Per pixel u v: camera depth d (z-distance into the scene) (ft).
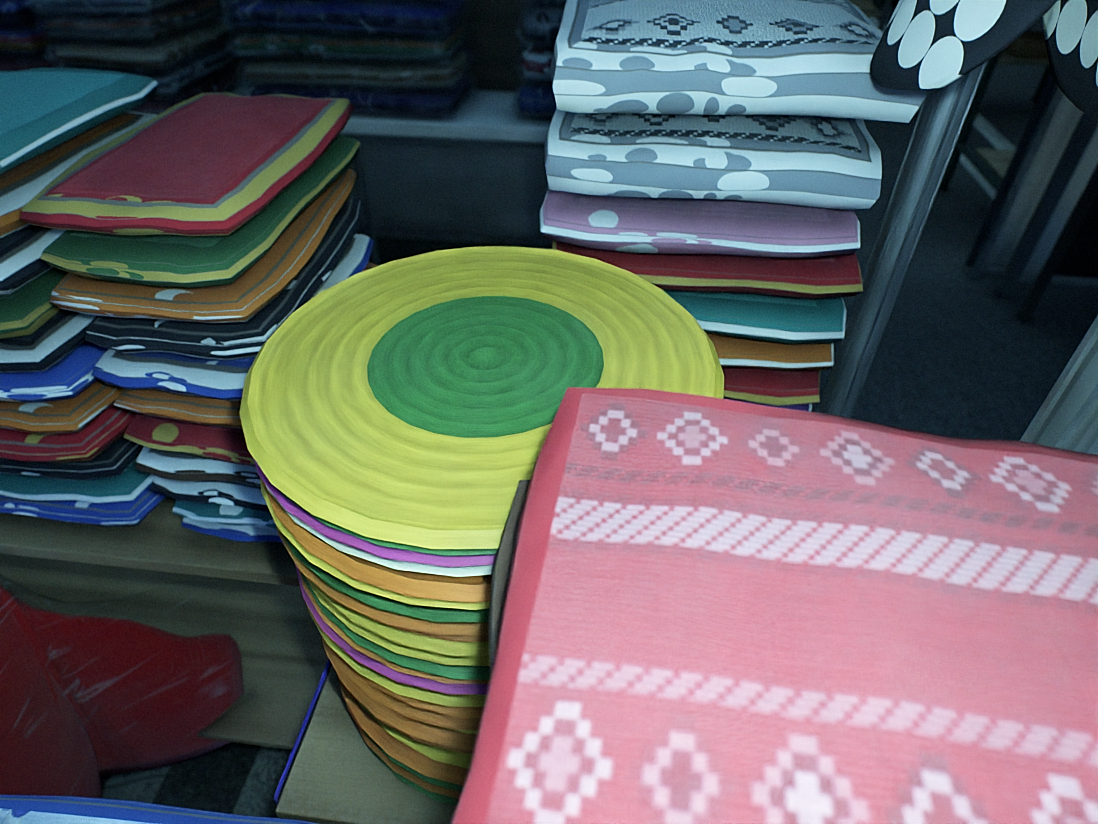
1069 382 1.152
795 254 1.773
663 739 0.543
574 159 1.740
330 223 2.079
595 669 0.596
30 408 2.035
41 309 1.851
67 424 2.018
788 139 1.694
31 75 2.125
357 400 1.232
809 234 1.769
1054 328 7.708
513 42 5.941
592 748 0.543
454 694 1.346
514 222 9.004
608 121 1.788
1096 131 7.329
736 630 0.614
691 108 1.618
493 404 1.225
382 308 1.452
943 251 9.072
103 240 1.674
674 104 1.608
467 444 1.140
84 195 1.600
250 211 1.623
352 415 1.191
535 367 1.303
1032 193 7.950
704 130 1.726
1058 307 8.039
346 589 1.184
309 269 2.027
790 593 0.642
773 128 1.722
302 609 3.839
